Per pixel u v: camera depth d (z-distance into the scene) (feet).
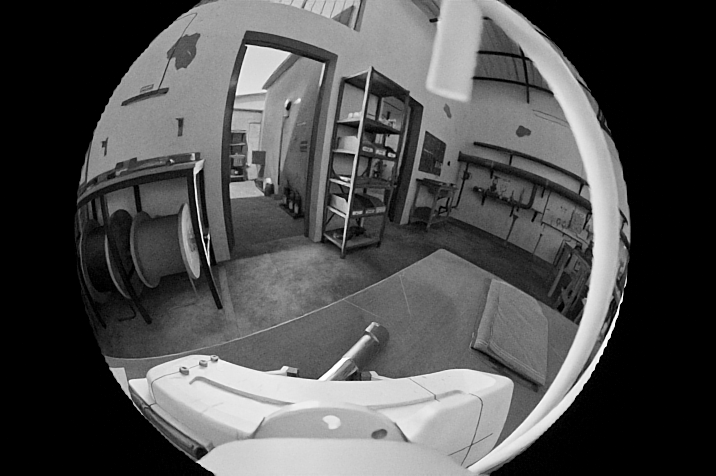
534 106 6.875
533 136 7.932
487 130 10.829
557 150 6.595
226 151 4.194
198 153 2.909
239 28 1.964
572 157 5.607
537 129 7.451
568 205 6.785
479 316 0.763
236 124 14.295
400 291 0.949
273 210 9.466
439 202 12.995
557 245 7.880
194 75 2.095
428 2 3.311
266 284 4.222
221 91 2.819
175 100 2.114
